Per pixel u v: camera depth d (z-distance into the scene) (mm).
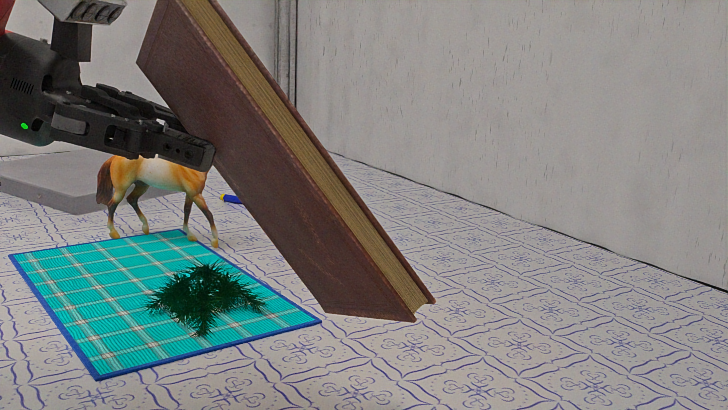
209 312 728
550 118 1077
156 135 490
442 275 887
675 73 894
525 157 1128
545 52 1068
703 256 890
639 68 937
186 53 423
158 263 882
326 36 1621
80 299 764
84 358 635
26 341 668
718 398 611
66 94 495
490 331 732
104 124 466
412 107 1376
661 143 922
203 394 590
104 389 590
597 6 983
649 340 723
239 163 482
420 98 1347
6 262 871
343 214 415
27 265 856
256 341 690
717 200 866
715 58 843
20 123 491
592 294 842
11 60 485
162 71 482
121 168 931
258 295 795
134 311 740
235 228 1046
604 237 1021
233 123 439
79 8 469
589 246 1025
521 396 606
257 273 870
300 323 728
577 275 904
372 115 1490
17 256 886
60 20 465
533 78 1096
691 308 809
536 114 1098
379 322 744
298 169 404
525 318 767
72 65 521
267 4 1717
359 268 432
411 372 641
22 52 490
